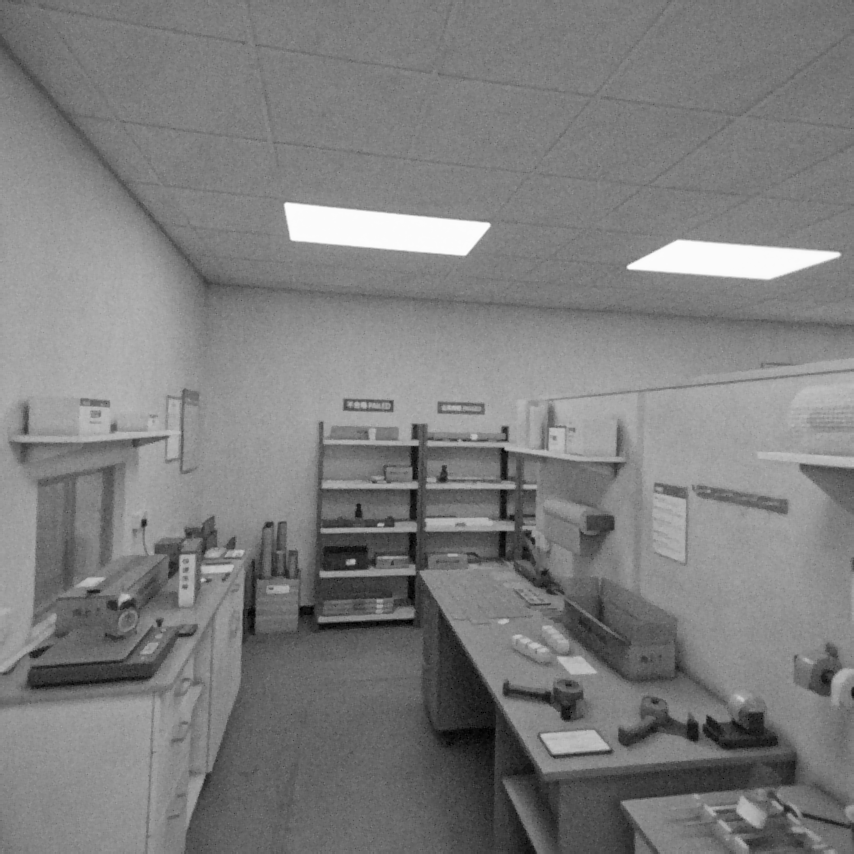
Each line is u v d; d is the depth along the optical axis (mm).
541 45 1727
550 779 1493
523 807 1888
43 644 2017
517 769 2059
